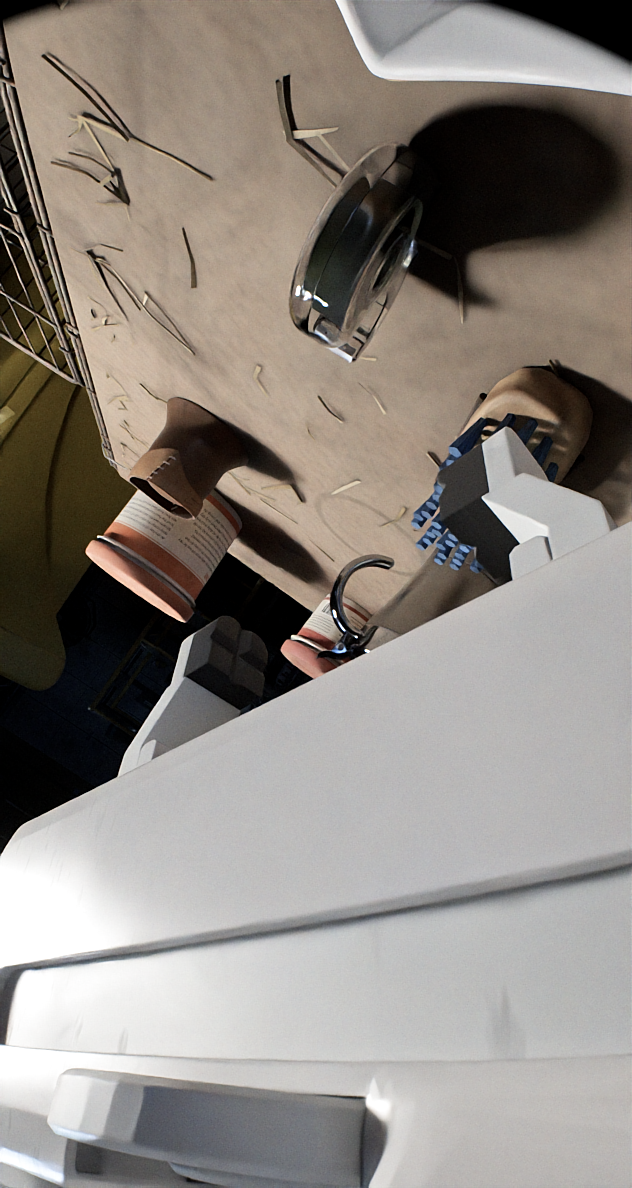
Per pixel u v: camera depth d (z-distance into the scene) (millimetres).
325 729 88
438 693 75
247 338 422
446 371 335
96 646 9576
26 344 1533
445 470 114
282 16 190
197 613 3954
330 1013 68
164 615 9455
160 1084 60
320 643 841
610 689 59
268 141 255
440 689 75
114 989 100
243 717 107
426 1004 60
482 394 318
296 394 453
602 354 260
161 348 510
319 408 452
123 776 130
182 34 218
